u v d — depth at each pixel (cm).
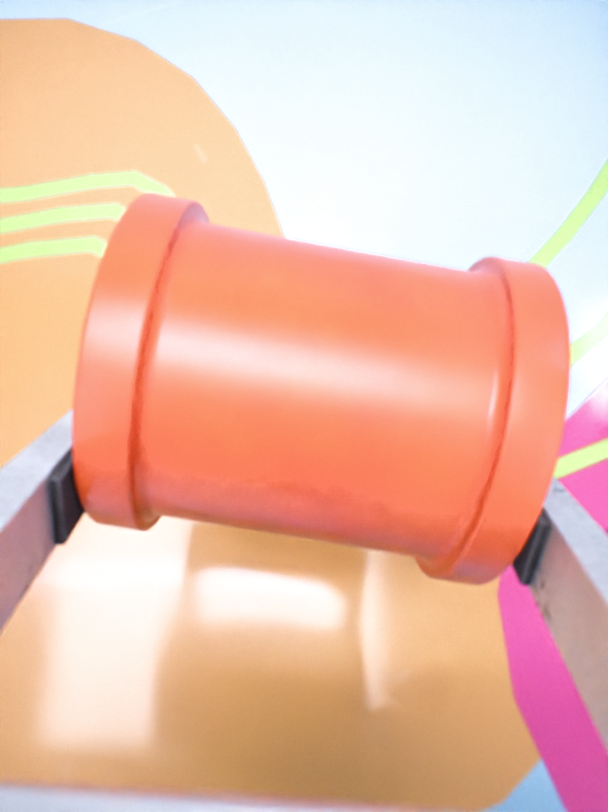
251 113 29.6
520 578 11.3
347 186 28.7
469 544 11.1
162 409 10.5
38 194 27.2
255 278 10.9
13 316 25.3
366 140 29.6
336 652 22.2
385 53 31.4
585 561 9.6
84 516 23.0
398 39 31.8
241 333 10.5
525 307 10.8
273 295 10.8
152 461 11.0
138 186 27.8
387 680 22.1
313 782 20.9
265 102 29.9
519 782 21.4
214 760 20.8
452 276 12.0
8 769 20.3
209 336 10.4
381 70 31.1
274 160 28.8
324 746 21.2
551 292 11.2
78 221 27.0
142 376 10.3
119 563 22.6
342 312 10.8
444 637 22.7
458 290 11.6
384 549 12.7
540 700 22.3
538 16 33.1
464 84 31.2
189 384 10.4
